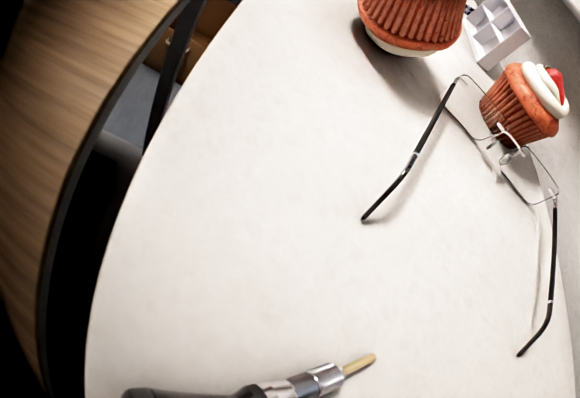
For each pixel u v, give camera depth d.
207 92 0.128
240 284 0.104
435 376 0.136
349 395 0.108
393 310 0.140
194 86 0.125
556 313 0.234
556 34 0.405
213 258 0.102
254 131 0.136
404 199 0.178
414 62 0.263
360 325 0.127
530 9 0.468
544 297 0.231
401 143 0.200
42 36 0.161
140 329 0.075
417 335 0.142
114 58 0.227
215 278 0.099
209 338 0.089
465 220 0.206
